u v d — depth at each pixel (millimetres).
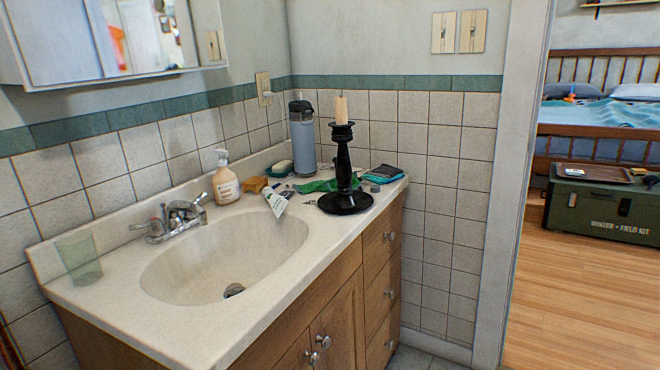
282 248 1076
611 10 3859
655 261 2077
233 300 700
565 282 1951
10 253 738
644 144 2500
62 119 784
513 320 1719
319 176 1298
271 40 1308
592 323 1676
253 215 1077
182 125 1039
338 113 963
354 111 1360
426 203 1346
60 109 779
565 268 2062
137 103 921
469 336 1456
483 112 1141
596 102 3421
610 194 2188
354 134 1394
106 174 878
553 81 4329
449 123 1204
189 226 985
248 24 1203
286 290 720
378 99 1297
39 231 776
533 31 993
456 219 1310
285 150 1432
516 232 1229
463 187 1256
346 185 1031
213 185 1087
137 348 635
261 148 1341
